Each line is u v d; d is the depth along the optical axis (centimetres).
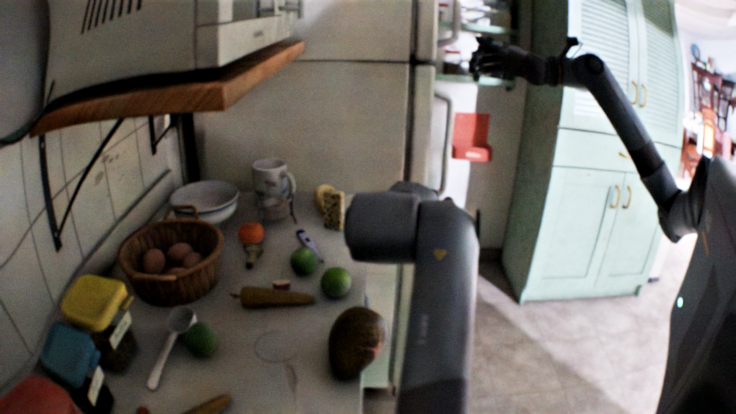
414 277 38.3
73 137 58.7
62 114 40.4
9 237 35.9
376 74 103.6
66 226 58.2
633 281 201.5
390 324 138.4
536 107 189.9
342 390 53.4
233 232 88.9
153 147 94.1
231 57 45.6
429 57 101.6
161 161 99.7
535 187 193.3
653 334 178.2
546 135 179.2
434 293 36.3
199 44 41.0
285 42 84.9
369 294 132.9
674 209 60.5
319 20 97.4
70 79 41.1
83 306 46.5
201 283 66.8
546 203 180.7
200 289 67.2
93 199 68.4
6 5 32.1
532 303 209.6
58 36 37.1
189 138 118.5
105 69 41.3
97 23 38.1
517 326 194.1
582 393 152.1
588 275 198.5
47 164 50.0
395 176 115.7
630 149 70.8
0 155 33.0
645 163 69.0
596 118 162.8
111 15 38.0
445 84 202.6
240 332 62.2
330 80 104.2
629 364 162.5
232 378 53.7
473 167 221.7
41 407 26.9
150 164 93.6
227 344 59.6
